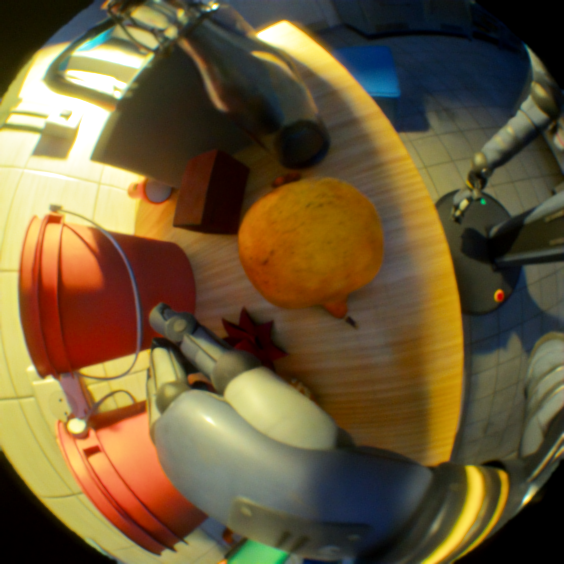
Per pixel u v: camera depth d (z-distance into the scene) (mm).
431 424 107
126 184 329
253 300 189
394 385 128
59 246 86
